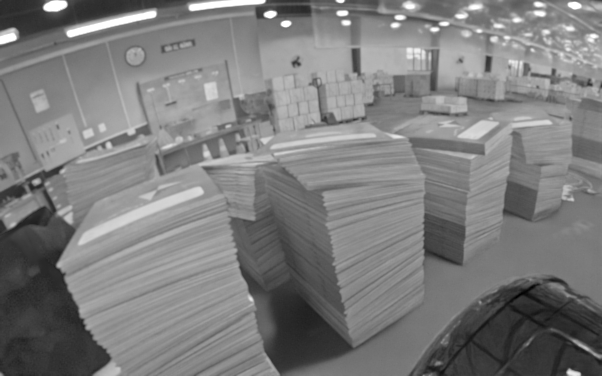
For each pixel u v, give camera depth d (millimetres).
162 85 3205
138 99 3067
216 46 3552
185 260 244
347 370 492
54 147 2310
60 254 280
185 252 241
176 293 252
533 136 745
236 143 4611
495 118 850
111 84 2594
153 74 3036
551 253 782
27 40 1307
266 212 532
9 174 1882
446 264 723
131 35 2409
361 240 427
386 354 520
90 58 2128
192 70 3444
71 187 323
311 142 336
